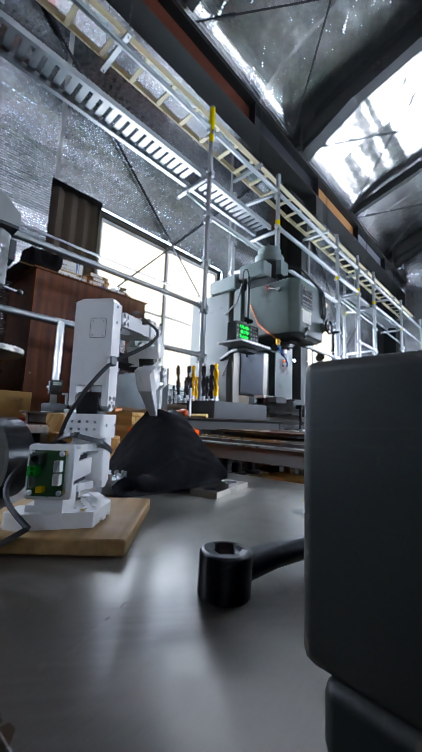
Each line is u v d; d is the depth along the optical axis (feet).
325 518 0.442
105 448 1.350
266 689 0.519
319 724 0.462
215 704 0.488
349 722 0.391
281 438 3.433
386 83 19.282
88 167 11.128
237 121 14.568
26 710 0.466
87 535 1.010
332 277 25.275
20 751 0.409
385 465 0.396
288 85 18.314
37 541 0.973
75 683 0.516
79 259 6.850
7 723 0.445
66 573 0.873
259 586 0.844
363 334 29.450
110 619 0.683
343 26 16.408
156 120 13.435
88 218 11.430
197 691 0.510
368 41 17.213
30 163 9.783
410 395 0.385
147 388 1.952
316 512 0.452
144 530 1.230
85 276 9.747
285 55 17.069
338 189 25.211
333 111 19.383
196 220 14.776
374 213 28.029
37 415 5.408
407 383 0.389
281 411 8.857
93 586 0.812
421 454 0.370
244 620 0.697
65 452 1.045
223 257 15.984
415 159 24.610
